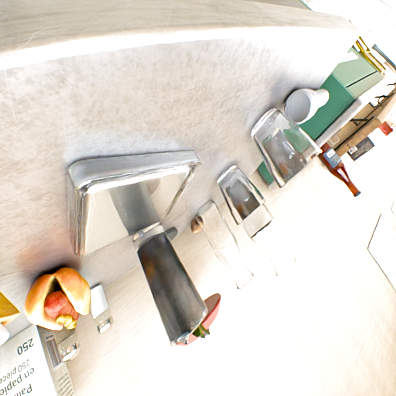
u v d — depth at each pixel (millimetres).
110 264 311
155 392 377
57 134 85
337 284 623
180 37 89
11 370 242
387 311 633
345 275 650
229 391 413
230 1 127
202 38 98
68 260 193
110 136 107
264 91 196
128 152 129
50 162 93
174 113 130
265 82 182
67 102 77
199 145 193
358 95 390
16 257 130
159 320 439
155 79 98
